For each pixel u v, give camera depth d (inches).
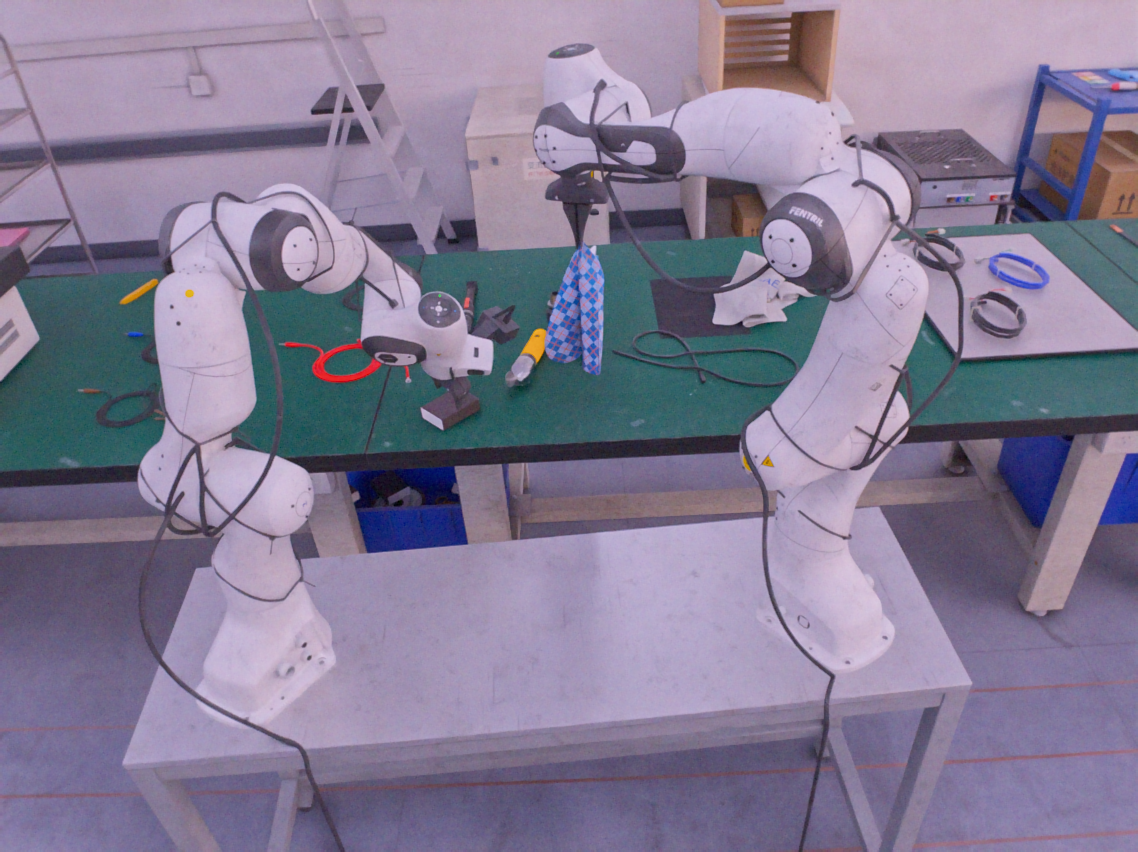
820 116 37.43
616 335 78.68
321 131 161.00
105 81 156.03
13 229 143.02
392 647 53.17
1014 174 141.28
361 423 69.64
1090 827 70.59
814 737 79.18
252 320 84.95
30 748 82.41
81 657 91.40
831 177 37.72
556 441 66.29
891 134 159.88
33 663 91.02
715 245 92.93
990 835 70.67
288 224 41.63
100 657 91.29
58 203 169.61
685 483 109.33
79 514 110.75
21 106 158.33
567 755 73.60
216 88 157.18
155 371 78.08
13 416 73.34
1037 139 164.39
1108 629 86.97
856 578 50.75
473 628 54.07
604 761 78.44
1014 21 151.78
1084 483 78.10
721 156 40.35
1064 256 86.72
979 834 70.80
